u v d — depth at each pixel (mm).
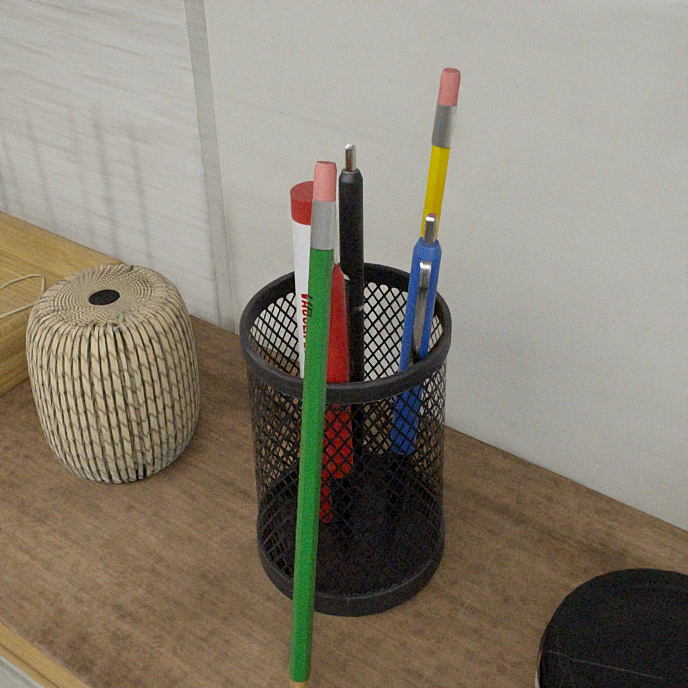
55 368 405
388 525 381
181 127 501
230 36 453
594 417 415
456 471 437
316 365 298
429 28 387
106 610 379
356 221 365
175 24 474
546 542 400
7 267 585
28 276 574
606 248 378
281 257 493
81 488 436
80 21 516
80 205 584
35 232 574
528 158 383
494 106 383
